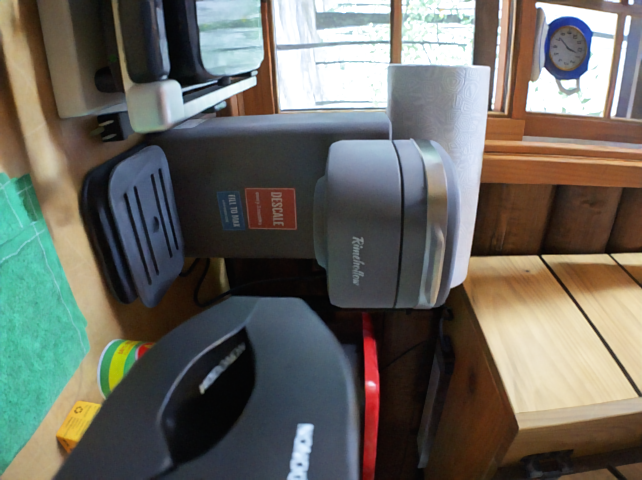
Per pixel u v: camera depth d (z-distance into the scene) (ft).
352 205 0.923
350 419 0.253
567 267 1.976
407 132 1.365
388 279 0.994
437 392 2.104
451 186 0.913
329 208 0.936
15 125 0.718
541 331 1.537
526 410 1.184
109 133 1.054
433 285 0.916
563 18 1.620
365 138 1.255
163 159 1.268
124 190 1.031
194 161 1.325
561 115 2.001
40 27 0.753
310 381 0.289
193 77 0.873
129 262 1.061
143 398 0.267
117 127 1.044
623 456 1.171
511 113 1.875
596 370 1.298
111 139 1.063
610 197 1.945
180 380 0.292
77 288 0.962
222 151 1.303
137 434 0.235
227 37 1.026
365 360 1.523
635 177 1.794
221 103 1.131
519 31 1.673
